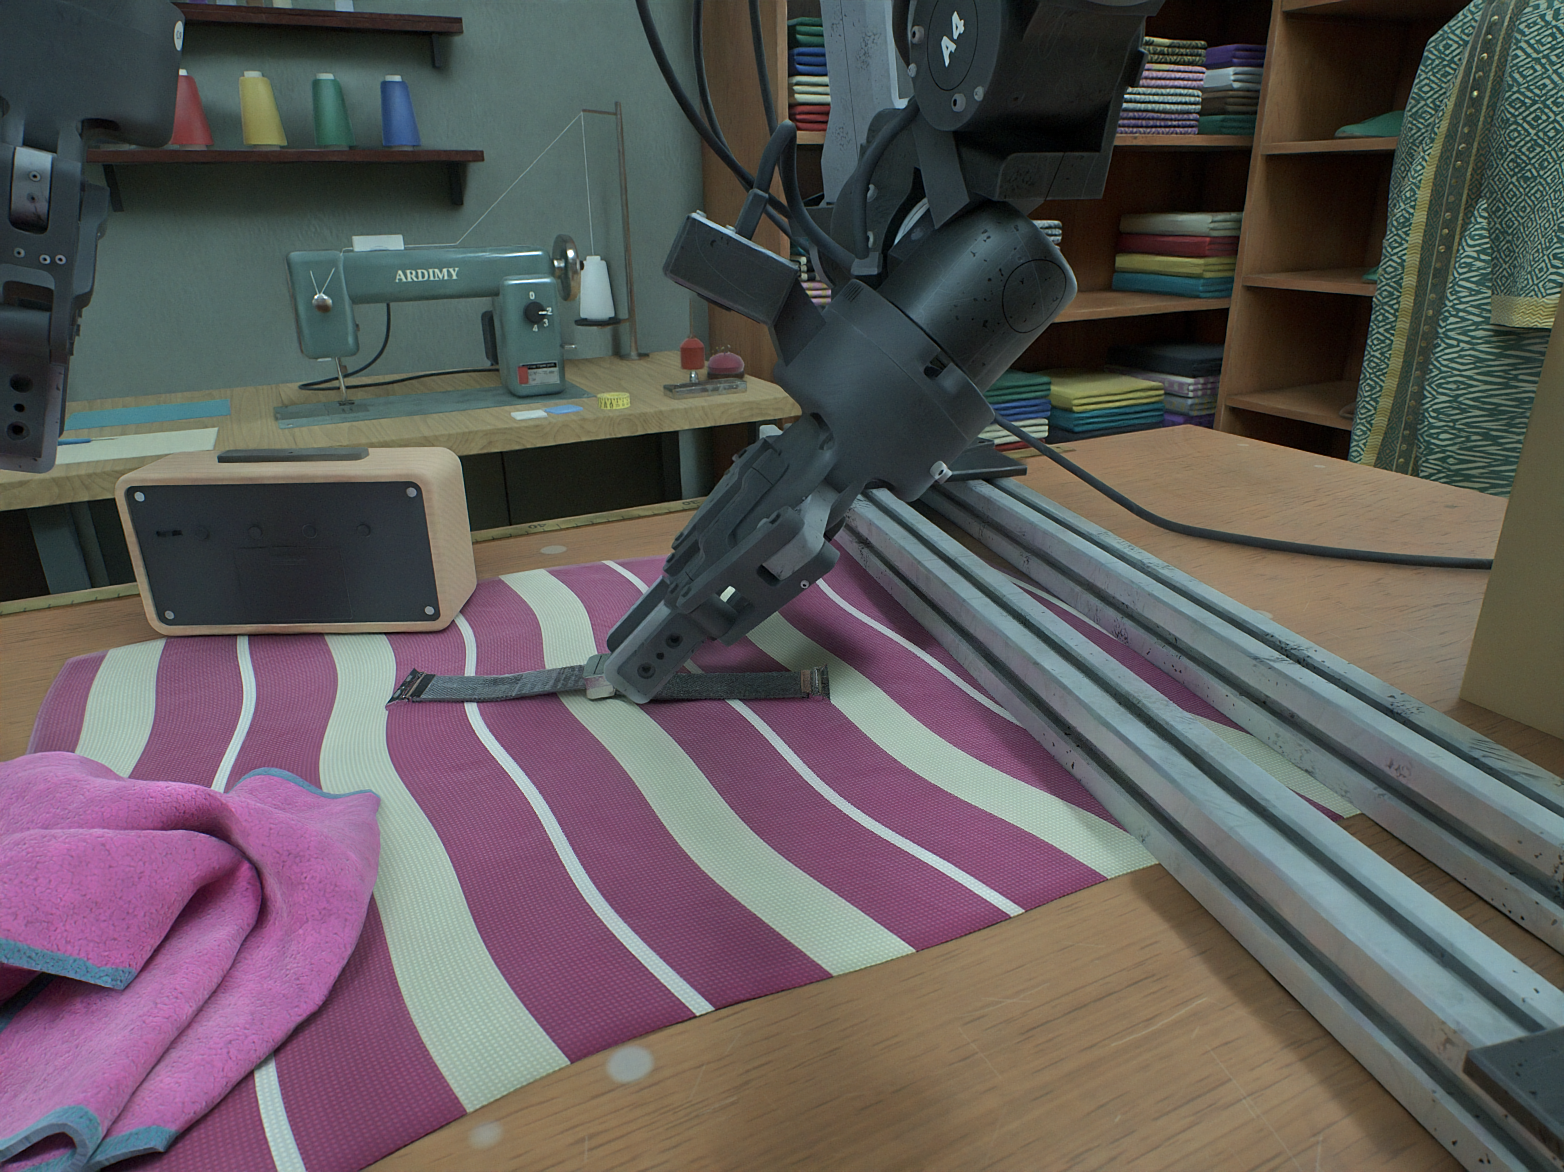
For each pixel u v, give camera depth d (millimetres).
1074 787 349
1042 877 303
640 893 300
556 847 322
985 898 295
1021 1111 228
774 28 1707
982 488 584
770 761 368
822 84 1795
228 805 270
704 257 352
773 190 1811
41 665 454
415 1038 249
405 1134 224
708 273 353
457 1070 240
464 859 316
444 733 390
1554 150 1271
